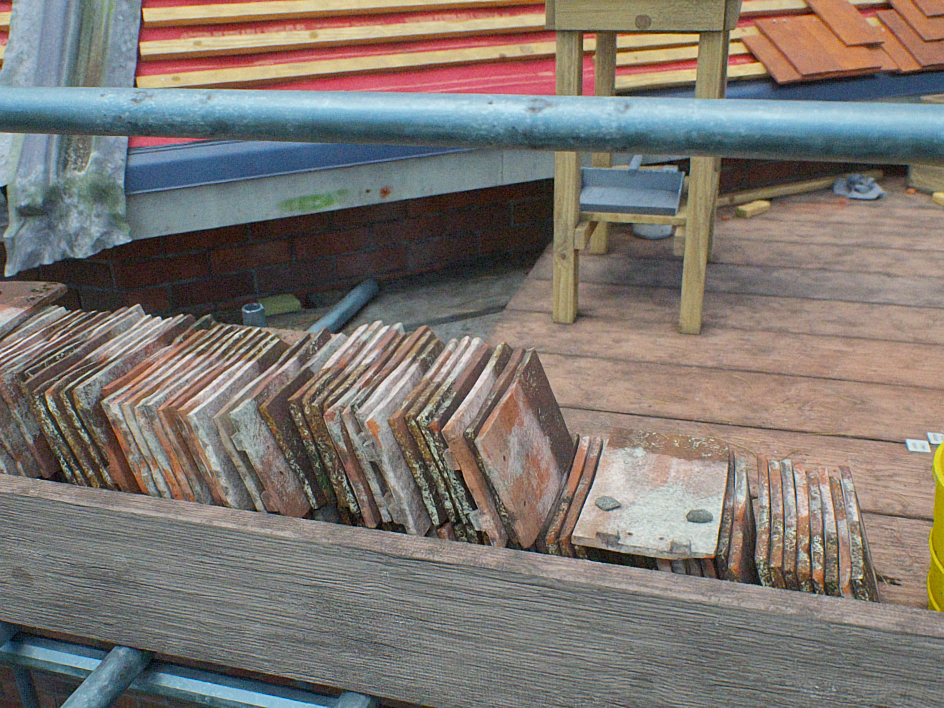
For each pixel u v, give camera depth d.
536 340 2.041
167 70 2.226
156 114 0.914
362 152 2.281
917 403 1.732
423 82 2.432
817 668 0.954
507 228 2.821
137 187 2.073
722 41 1.797
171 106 0.909
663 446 1.271
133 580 1.181
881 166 3.444
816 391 1.786
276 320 2.418
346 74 2.367
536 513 1.119
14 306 1.393
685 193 2.210
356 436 1.112
